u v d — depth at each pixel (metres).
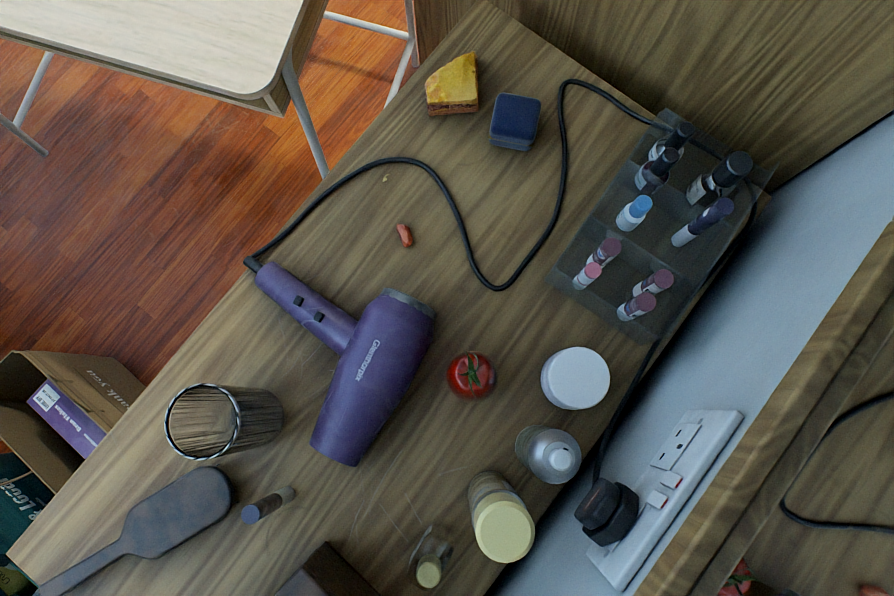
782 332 0.442
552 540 0.595
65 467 1.189
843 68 0.547
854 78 0.548
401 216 0.681
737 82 0.647
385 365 0.575
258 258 0.676
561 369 0.597
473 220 0.679
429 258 0.672
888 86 0.531
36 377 1.249
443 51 0.716
